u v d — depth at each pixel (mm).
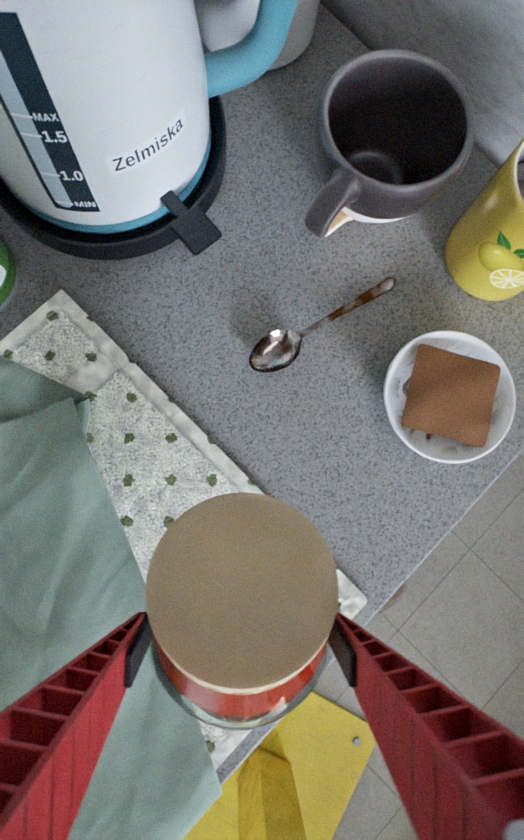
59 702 95
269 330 352
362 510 339
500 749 82
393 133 352
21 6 190
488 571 1250
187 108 280
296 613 135
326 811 1138
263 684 125
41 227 330
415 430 339
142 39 223
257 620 134
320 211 294
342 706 1184
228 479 332
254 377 347
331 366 352
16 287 343
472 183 379
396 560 336
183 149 298
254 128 373
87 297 347
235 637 131
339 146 352
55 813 76
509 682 1216
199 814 309
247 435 341
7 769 76
